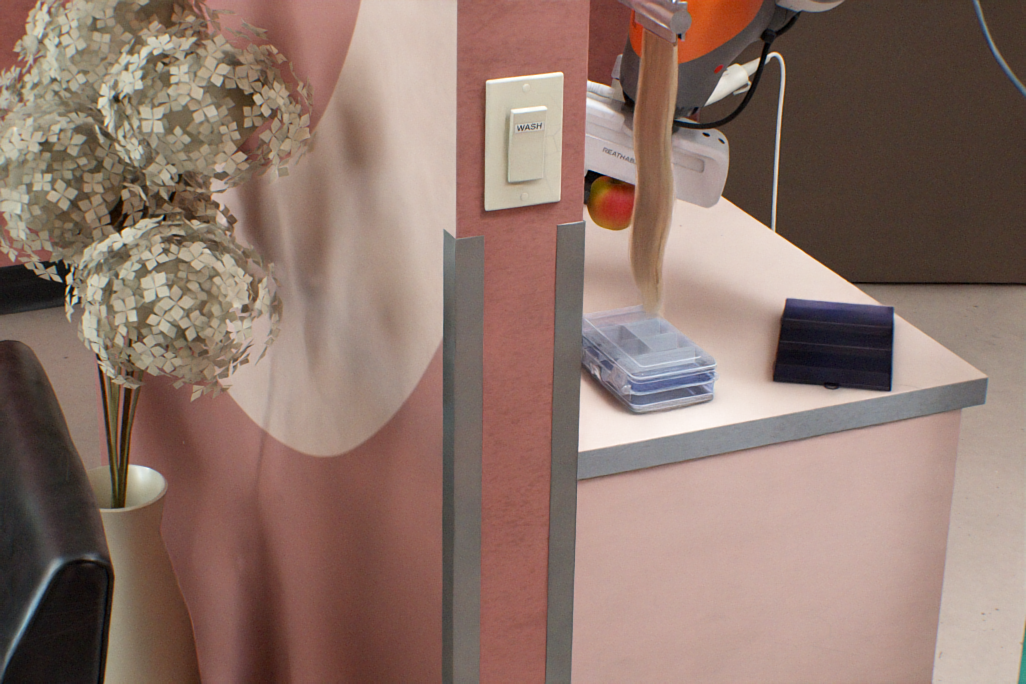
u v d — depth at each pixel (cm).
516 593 203.7
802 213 466.6
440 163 187.4
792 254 255.6
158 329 189.7
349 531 228.2
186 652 257.1
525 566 203.0
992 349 444.5
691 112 228.3
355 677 234.2
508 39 181.5
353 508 225.7
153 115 193.6
